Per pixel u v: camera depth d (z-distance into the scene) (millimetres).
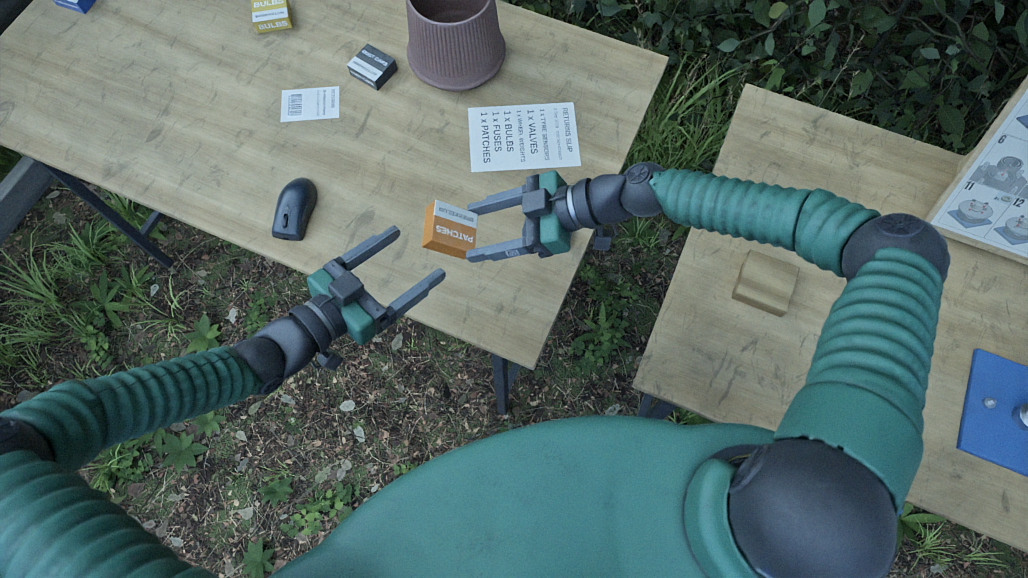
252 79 1334
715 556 506
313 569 561
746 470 482
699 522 518
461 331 1133
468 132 1286
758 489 456
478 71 1275
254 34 1377
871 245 632
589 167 1256
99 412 615
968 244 1195
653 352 1119
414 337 1922
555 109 1306
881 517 431
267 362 798
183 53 1358
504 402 1676
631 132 1286
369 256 942
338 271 886
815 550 426
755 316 1143
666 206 817
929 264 599
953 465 1049
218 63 1349
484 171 1253
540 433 610
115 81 1331
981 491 1034
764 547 447
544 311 1147
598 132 1286
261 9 1361
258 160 1262
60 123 1293
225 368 746
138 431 663
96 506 489
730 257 1185
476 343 1126
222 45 1366
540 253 927
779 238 735
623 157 1264
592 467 593
